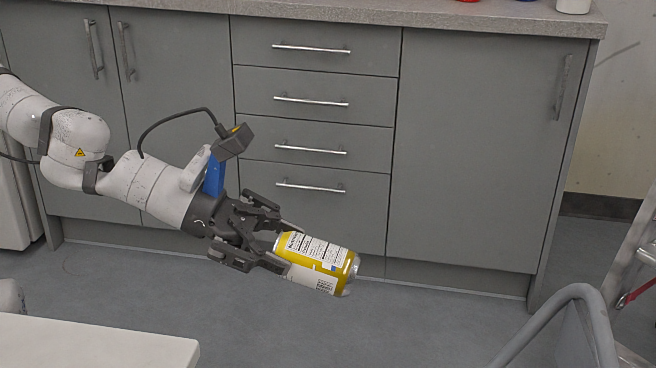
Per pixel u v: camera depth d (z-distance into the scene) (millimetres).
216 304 1986
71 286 2050
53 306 1969
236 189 1940
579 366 862
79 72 1839
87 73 1836
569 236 2335
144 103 1850
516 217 1813
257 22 1668
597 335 783
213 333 1878
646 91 2176
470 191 1798
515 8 1572
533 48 1573
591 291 852
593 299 835
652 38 2090
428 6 1578
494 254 1887
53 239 2190
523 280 1991
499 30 1527
